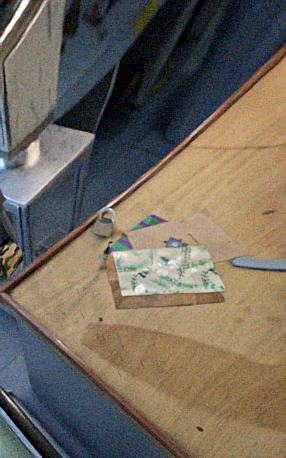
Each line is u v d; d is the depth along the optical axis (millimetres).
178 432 431
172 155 779
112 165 2364
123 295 571
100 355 509
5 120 661
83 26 1985
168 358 493
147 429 429
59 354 535
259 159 728
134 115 2664
